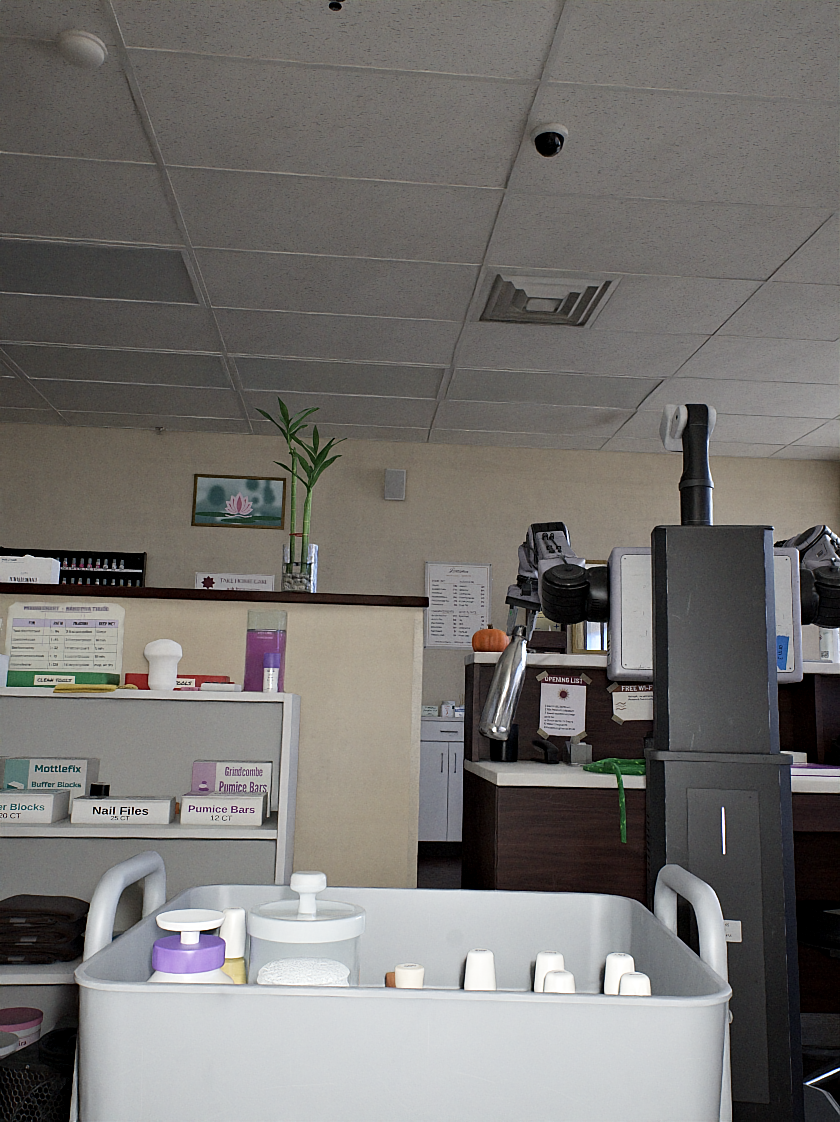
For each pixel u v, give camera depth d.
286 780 2.034
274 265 4.177
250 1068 0.565
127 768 2.377
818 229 3.761
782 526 6.993
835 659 2.851
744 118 3.085
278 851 2.012
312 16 2.678
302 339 5.000
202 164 3.421
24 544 6.538
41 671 2.259
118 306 4.659
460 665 6.655
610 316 4.624
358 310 4.624
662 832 1.622
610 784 2.188
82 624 2.437
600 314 4.593
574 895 0.880
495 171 3.417
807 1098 1.718
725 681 1.657
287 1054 0.565
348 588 6.671
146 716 2.399
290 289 4.408
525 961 0.868
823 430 6.371
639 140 3.208
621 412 6.087
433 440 6.812
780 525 6.993
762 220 3.704
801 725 2.793
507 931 0.873
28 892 2.317
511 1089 0.563
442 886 5.064
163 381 5.716
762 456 7.028
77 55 2.811
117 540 6.592
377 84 2.959
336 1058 0.565
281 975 0.615
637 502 6.931
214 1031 0.566
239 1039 0.566
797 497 7.035
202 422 6.531
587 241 3.892
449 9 2.638
